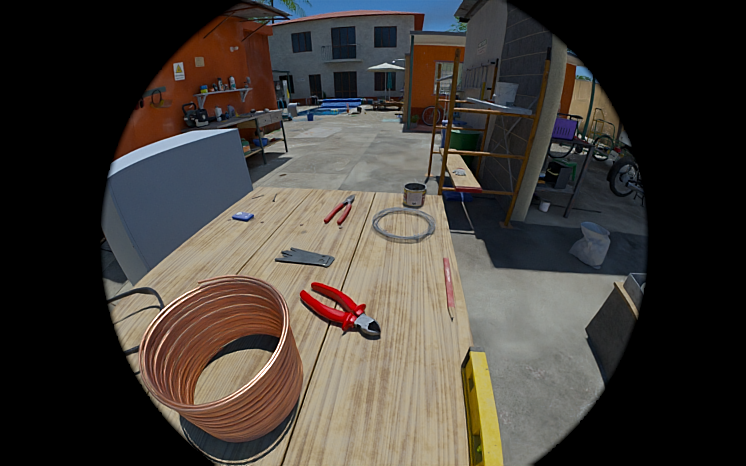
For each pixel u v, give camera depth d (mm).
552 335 1309
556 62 1611
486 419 241
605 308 1171
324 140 5923
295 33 15477
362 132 6819
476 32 3814
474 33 3957
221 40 3362
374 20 14454
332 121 9003
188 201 1251
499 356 1224
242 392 200
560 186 2413
